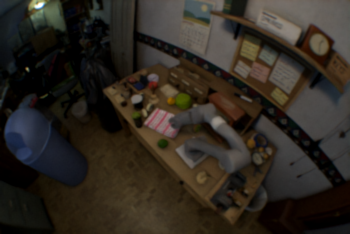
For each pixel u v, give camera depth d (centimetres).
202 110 49.8
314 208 58.1
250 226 114.4
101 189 130.6
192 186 71.2
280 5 35.2
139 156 157.2
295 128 67.6
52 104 197.4
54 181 124.6
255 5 44.5
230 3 41.4
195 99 101.2
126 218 116.6
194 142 68.1
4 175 69.5
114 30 133.6
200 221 120.0
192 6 69.5
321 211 48.6
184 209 126.9
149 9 95.8
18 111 56.6
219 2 56.6
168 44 110.8
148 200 129.9
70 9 157.3
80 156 132.9
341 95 33.7
